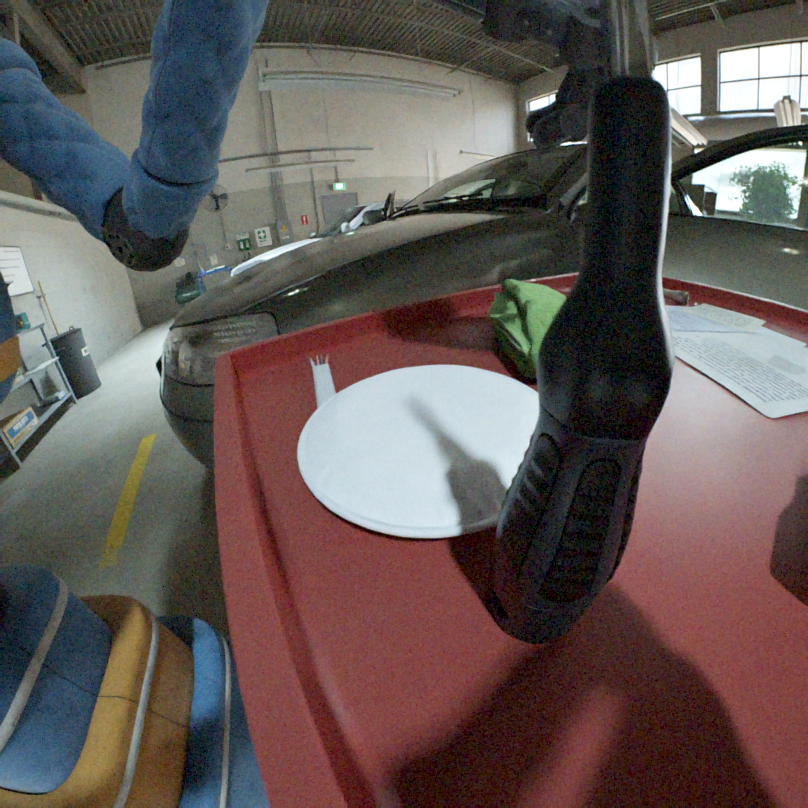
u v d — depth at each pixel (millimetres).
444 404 136
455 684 60
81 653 187
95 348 3753
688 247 745
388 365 228
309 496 121
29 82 134
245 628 56
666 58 4186
